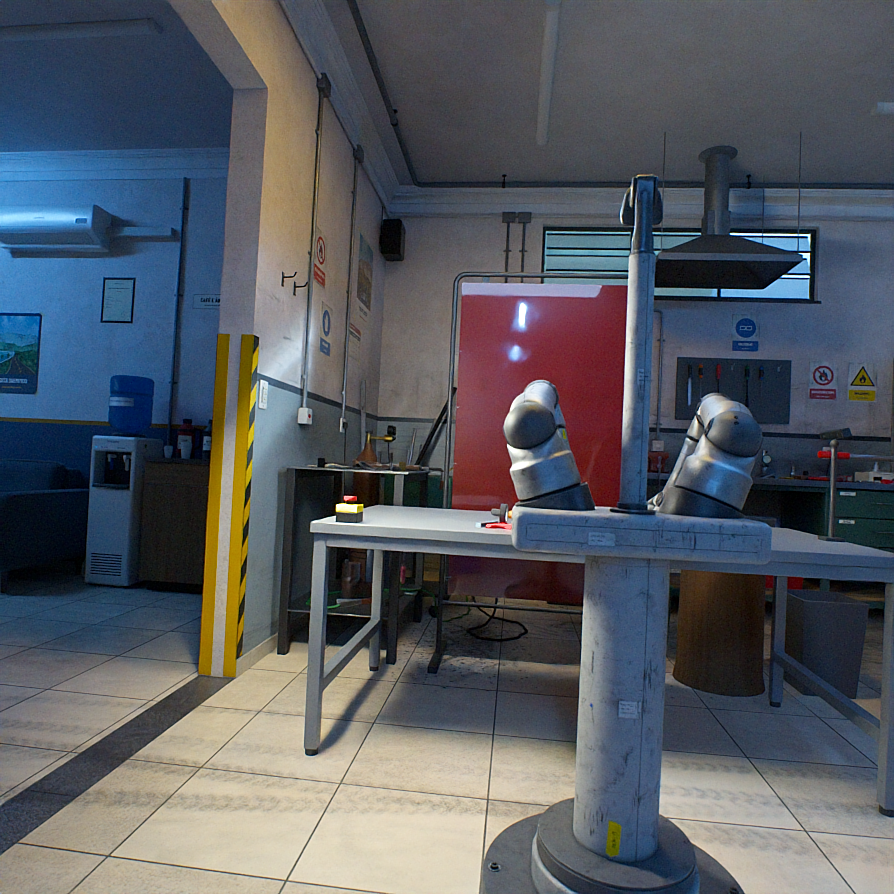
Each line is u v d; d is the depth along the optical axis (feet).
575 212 15.223
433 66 10.683
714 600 8.408
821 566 5.514
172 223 14.310
